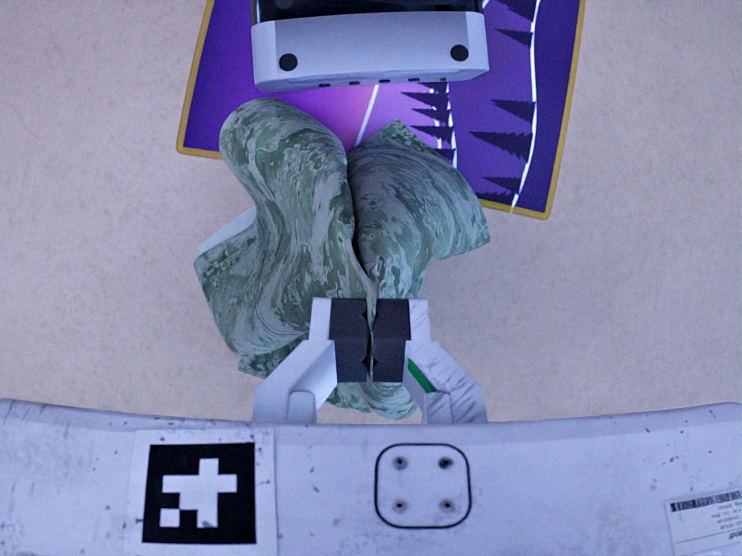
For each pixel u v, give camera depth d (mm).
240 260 344
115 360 372
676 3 347
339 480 102
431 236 218
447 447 107
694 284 402
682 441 105
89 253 352
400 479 102
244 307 303
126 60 325
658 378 418
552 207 376
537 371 404
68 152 335
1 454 99
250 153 270
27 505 92
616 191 378
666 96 364
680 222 389
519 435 109
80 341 366
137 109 334
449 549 91
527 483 101
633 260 392
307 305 217
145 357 373
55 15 309
